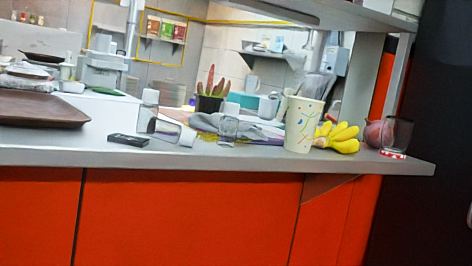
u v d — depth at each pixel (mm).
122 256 974
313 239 1286
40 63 4079
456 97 1196
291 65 4006
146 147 714
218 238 1103
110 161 661
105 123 861
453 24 1218
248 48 4444
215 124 971
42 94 980
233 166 782
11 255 849
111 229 946
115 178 927
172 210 1016
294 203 1215
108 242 949
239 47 4998
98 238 935
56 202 873
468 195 1150
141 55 5353
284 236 1222
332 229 1321
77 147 634
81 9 4885
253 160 802
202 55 5709
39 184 848
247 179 1112
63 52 4776
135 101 2830
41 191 853
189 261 1071
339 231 1339
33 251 869
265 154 837
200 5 5620
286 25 4328
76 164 635
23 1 4573
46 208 865
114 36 5136
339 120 1395
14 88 969
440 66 1241
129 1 3317
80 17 4897
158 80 5099
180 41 5427
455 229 1172
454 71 1206
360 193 1353
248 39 4859
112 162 663
